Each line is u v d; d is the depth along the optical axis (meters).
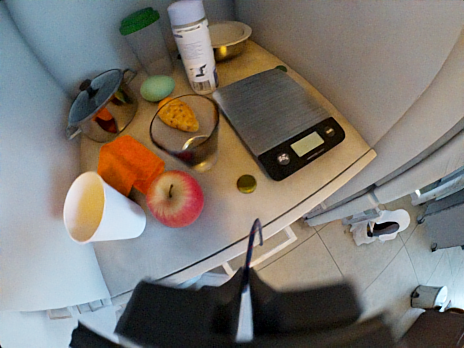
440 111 0.129
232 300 0.063
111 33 0.281
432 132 0.161
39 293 0.081
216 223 0.251
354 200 0.474
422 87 0.122
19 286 0.055
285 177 0.249
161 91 0.321
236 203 0.260
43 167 0.189
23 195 0.125
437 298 0.395
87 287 0.173
